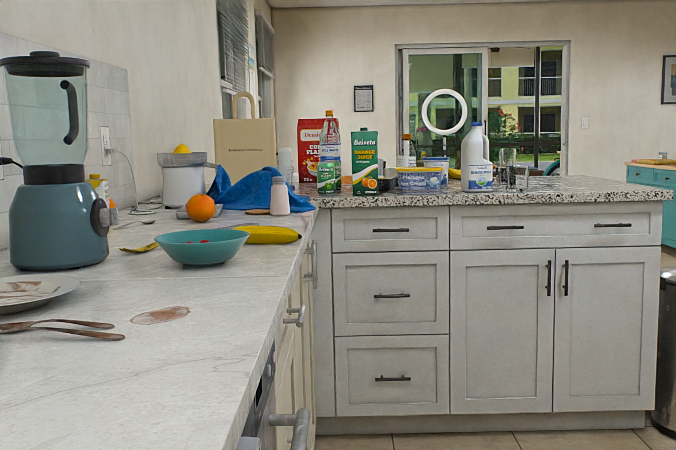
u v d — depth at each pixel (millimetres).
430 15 6900
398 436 2537
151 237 1538
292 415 1016
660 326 2501
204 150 3487
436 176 2389
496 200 2334
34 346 742
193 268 1163
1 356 710
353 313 2427
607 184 2630
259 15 5616
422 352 2446
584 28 6913
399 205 2337
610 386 2461
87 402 581
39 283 996
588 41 6930
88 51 1924
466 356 2447
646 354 2437
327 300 2413
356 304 2423
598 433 2524
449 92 6686
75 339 765
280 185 1887
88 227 1187
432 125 6755
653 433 2514
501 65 10026
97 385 620
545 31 6918
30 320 850
